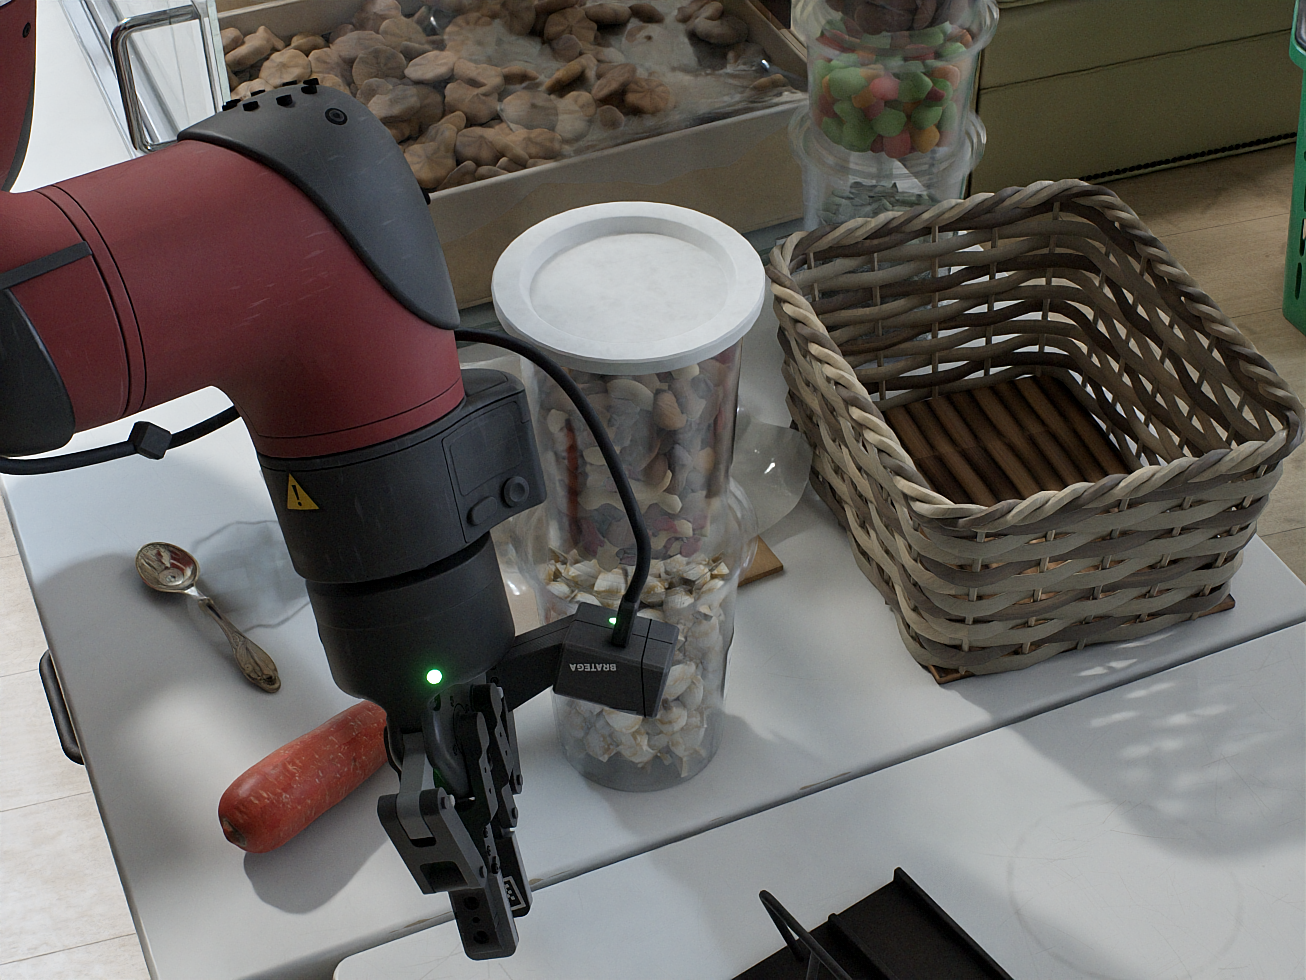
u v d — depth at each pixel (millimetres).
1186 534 1089
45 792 2164
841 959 987
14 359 704
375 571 805
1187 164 2988
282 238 752
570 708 1052
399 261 778
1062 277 1268
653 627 856
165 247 730
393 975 989
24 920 2045
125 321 721
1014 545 1048
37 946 2022
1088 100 2862
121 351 724
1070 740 1091
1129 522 1062
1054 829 1048
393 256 776
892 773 1077
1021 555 1054
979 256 1243
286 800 1022
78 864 2094
